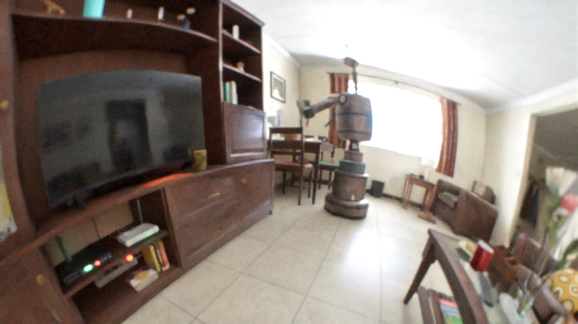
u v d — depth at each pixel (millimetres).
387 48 948
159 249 953
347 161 1621
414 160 2242
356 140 1524
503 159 767
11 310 286
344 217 1837
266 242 1439
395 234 1585
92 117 474
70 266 592
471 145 1377
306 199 2428
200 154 911
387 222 1838
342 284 1025
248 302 938
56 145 393
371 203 2435
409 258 1235
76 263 610
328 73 2080
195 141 1017
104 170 636
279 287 1024
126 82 508
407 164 2350
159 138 811
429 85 1287
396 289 964
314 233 1562
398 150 2396
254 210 1568
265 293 988
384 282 1021
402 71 1368
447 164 1788
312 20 856
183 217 946
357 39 1016
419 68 1021
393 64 1289
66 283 536
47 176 413
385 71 1599
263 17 897
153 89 642
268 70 1721
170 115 801
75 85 311
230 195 1239
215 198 1116
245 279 1086
